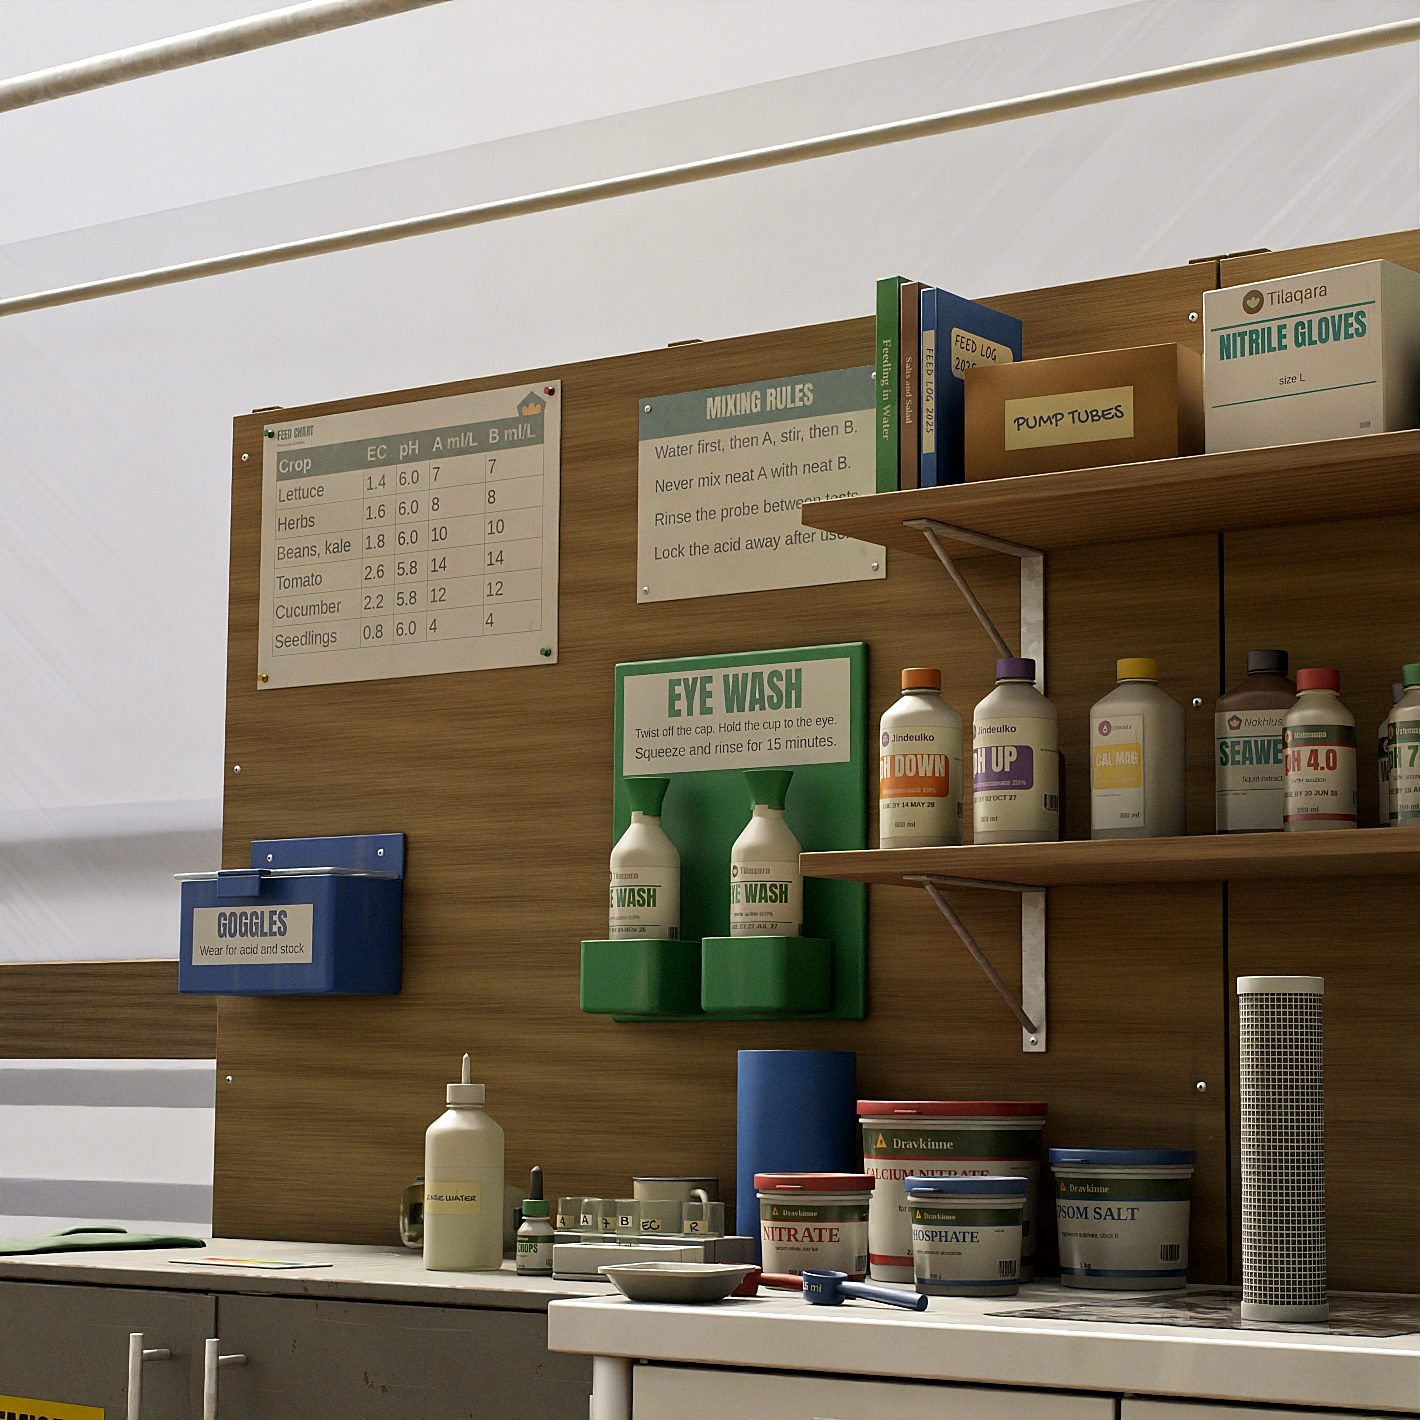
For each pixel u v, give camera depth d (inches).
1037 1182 109.13
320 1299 108.57
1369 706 107.70
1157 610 112.76
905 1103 107.63
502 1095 127.80
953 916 109.45
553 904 127.27
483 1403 103.80
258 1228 134.75
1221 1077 109.48
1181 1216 105.66
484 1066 128.49
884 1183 108.30
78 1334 114.91
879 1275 108.57
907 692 110.83
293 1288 108.90
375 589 134.45
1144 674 106.09
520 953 128.00
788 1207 103.27
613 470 127.73
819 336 122.50
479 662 130.70
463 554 131.80
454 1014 129.68
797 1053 113.60
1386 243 109.07
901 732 109.79
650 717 124.76
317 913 128.51
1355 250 109.72
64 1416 114.85
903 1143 107.76
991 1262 101.04
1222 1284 108.68
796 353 123.05
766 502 123.07
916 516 108.77
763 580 122.78
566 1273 107.98
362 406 136.06
